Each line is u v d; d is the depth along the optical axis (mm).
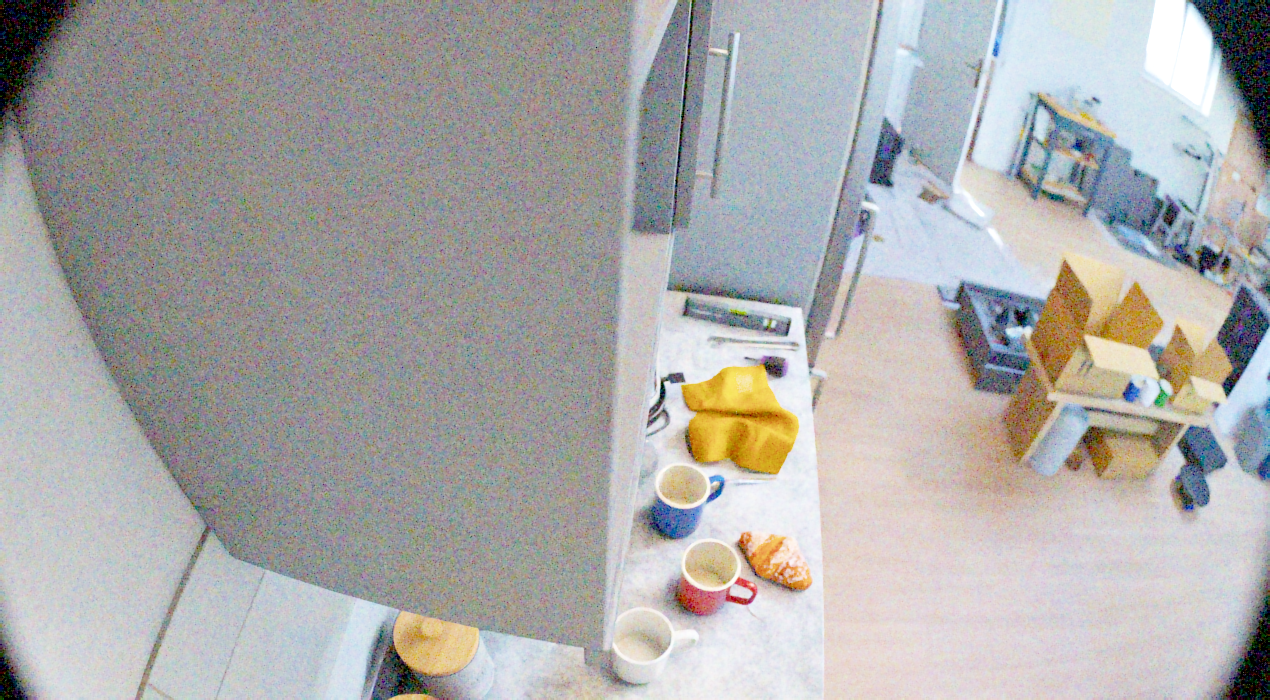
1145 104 3666
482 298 200
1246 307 2263
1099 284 1943
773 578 911
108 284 219
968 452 2314
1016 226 3854
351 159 168
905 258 3328
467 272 194
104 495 274
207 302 218
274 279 205
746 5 987
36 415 212
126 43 134
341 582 389
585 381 220
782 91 1099
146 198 183
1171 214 4290
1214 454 2193
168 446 310
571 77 146
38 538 209
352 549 347
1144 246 4011
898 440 2351
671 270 1434
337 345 225
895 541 2015
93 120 156
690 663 826
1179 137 3720
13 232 177
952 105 3883
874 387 2559
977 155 4631
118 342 248
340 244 191
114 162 170
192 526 371
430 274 196
